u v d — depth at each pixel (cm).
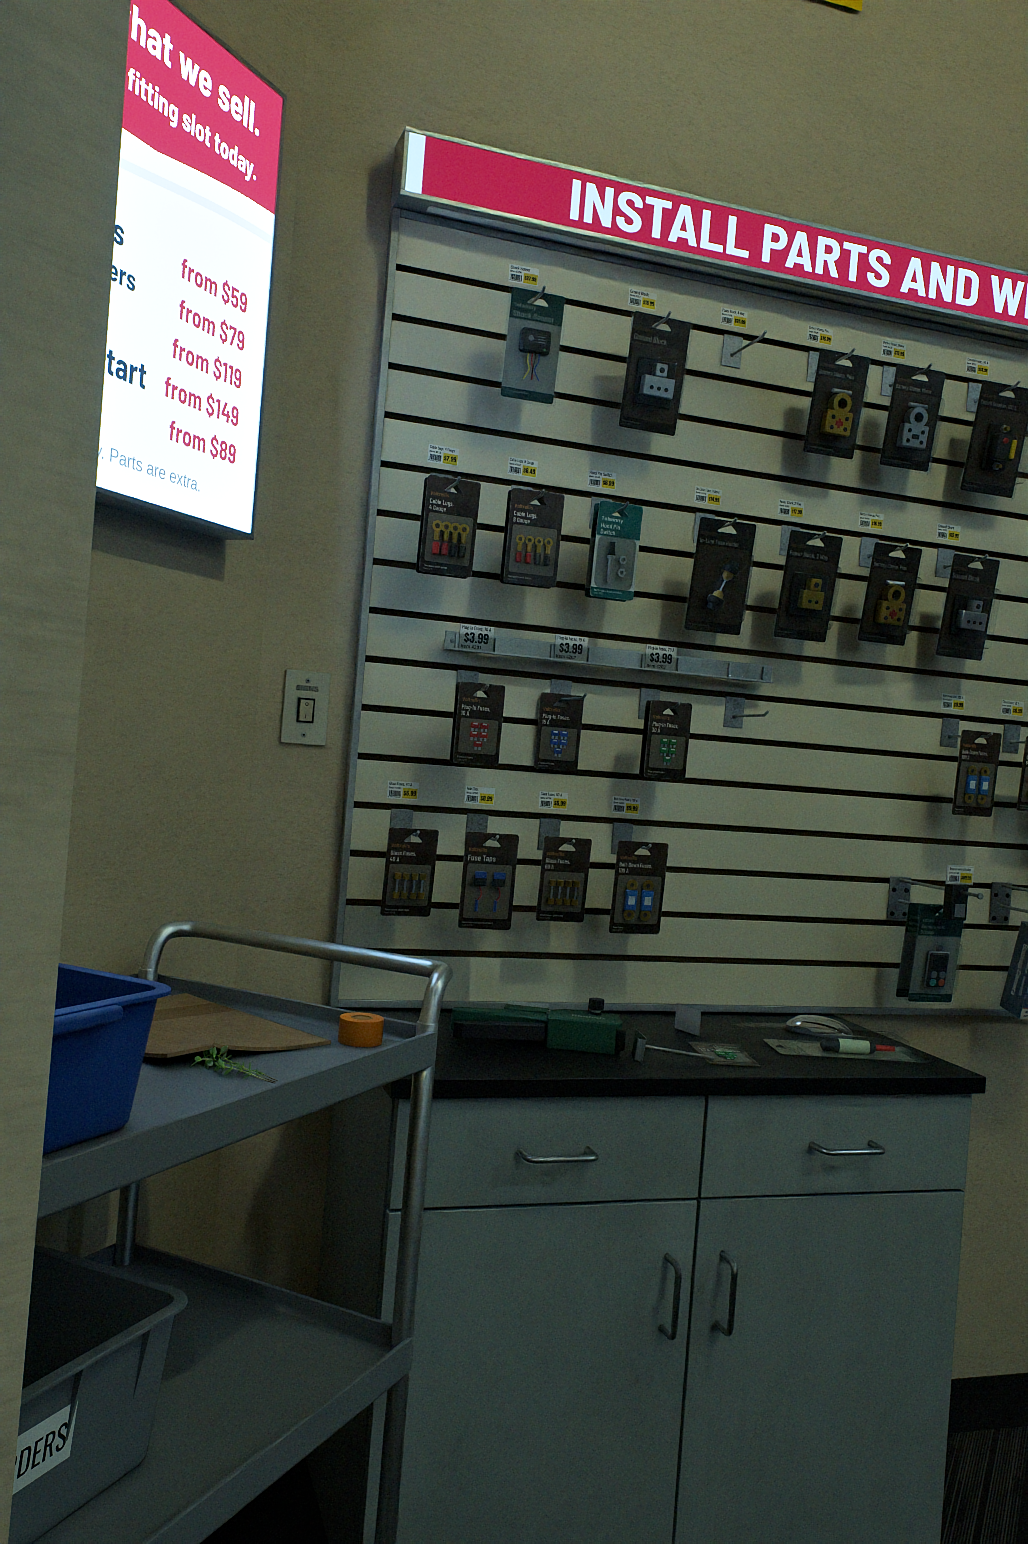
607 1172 167.3
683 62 209.8
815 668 218.6
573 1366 166.5
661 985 211.1
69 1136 100.4
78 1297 125.1
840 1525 179.9
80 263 45.0
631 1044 186.2
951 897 209.0
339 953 155.1
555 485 202.8
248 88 170.6
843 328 218.4
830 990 221.2
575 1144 165.8
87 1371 108.7
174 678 173.9
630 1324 168.9
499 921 193.0
